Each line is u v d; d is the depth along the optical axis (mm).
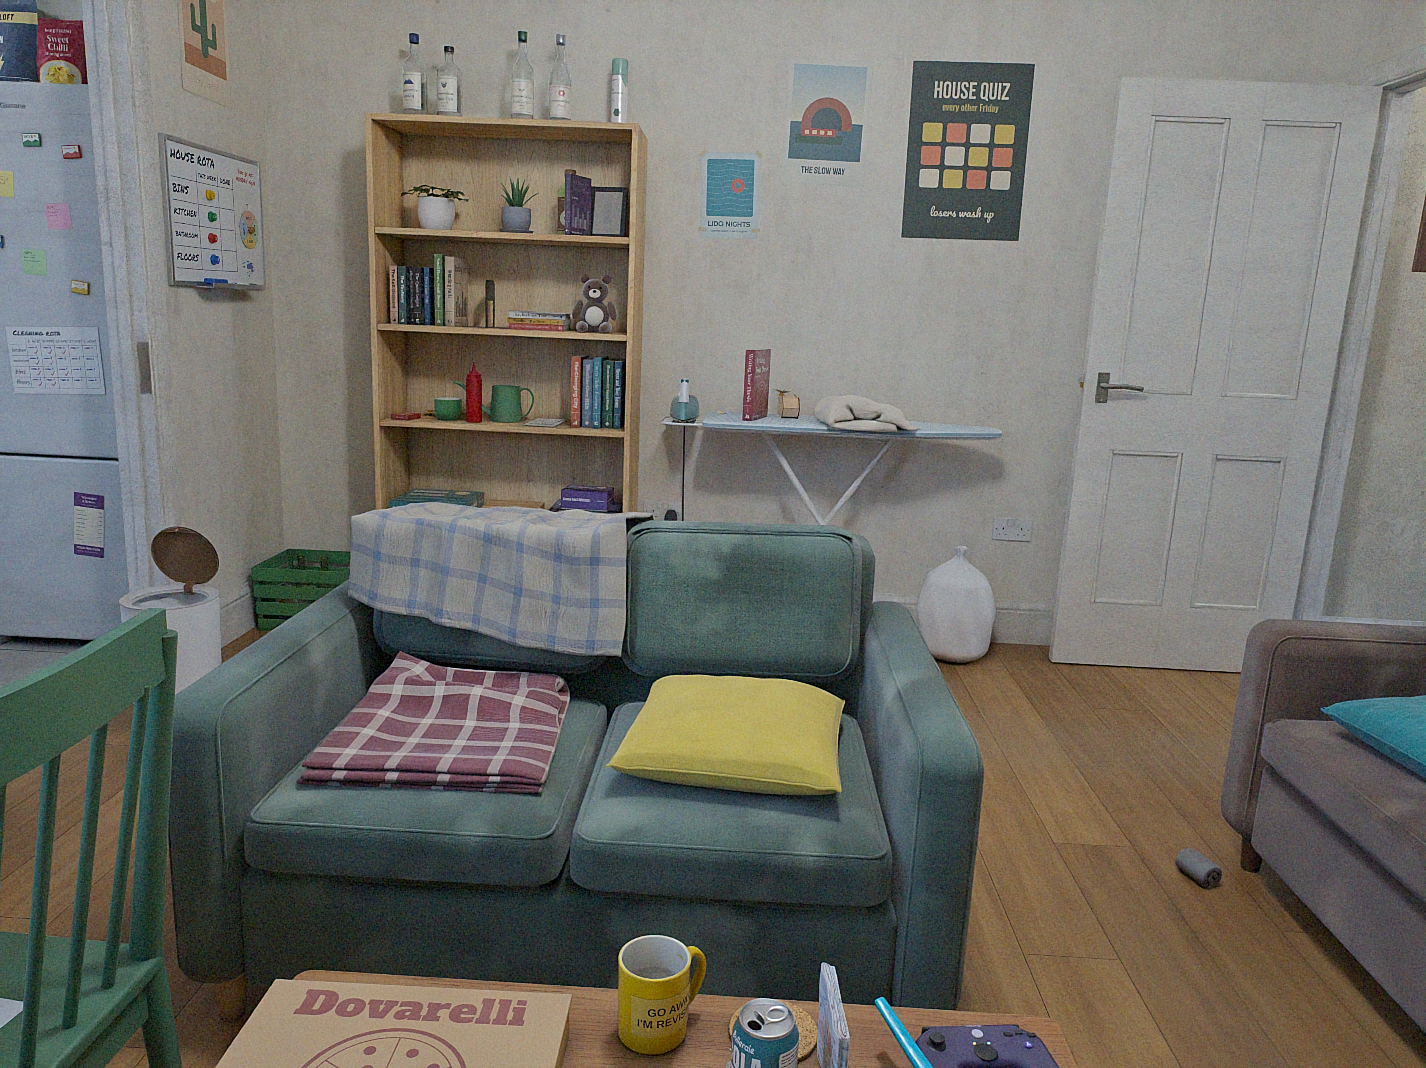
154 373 3005
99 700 957
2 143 3029
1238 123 3265
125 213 2903
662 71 3517
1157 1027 1786
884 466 3776
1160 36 3433
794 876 1527
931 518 3810
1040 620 3858
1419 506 3731
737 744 1638
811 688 1872
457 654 2075
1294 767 2011
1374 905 1794
